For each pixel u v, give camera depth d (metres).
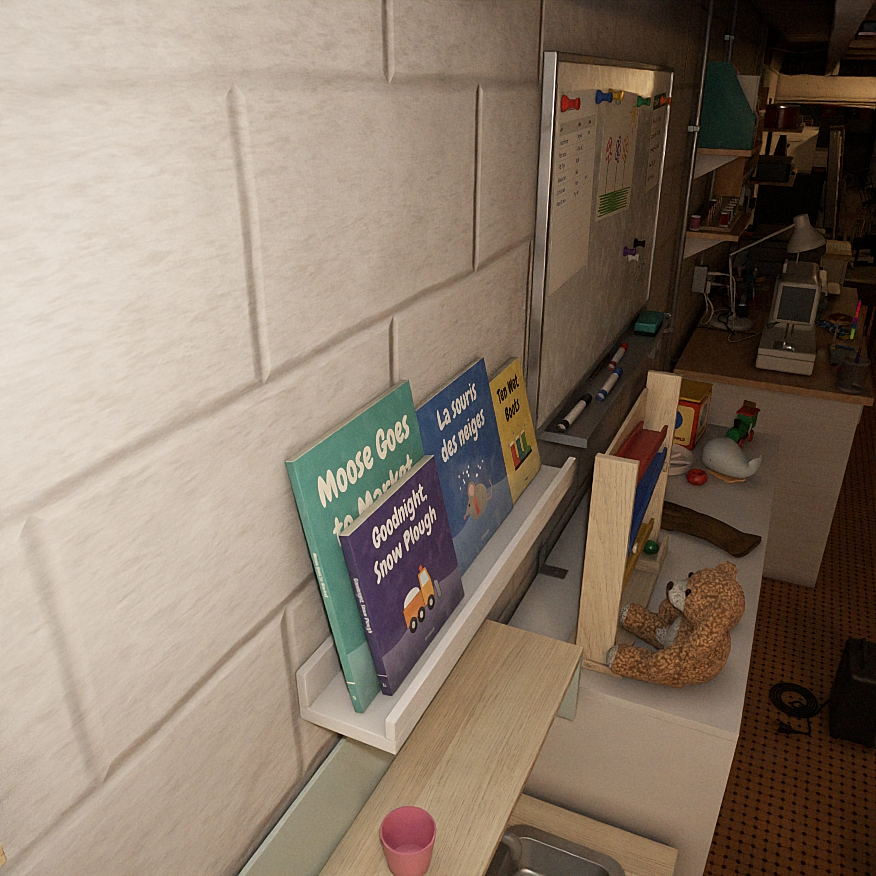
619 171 1.402
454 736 0.943
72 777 0.453
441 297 0.817
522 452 1.057
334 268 0.616
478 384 0.930
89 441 0.421
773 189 5.899
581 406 1.337
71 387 0.403
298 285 0.575
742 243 4.276
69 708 0.441
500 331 1.009
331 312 0.625
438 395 0.838
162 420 0.470
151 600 0.490
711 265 3.499
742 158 2.879
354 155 0.612
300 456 0.606
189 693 0.544
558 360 1.249
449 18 0.715
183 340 0.474
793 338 2.618
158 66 0.415
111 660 0.467
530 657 1.074
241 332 0.524
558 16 0.992
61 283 0.385
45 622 0.415
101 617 0.453
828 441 2.448
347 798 0.807
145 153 0.418
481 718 0.970
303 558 0.656
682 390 1.913
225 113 0.469
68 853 0.460
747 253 4.004
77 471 0.417
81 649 0.442
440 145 0.748
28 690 0.412
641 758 1.170
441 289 0.814
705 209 2.891
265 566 0.605
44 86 0.355
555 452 1.407
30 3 0.339
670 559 1.477
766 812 1.832
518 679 1.034
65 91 0.365
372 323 0.690
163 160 0.431
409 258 0.733
